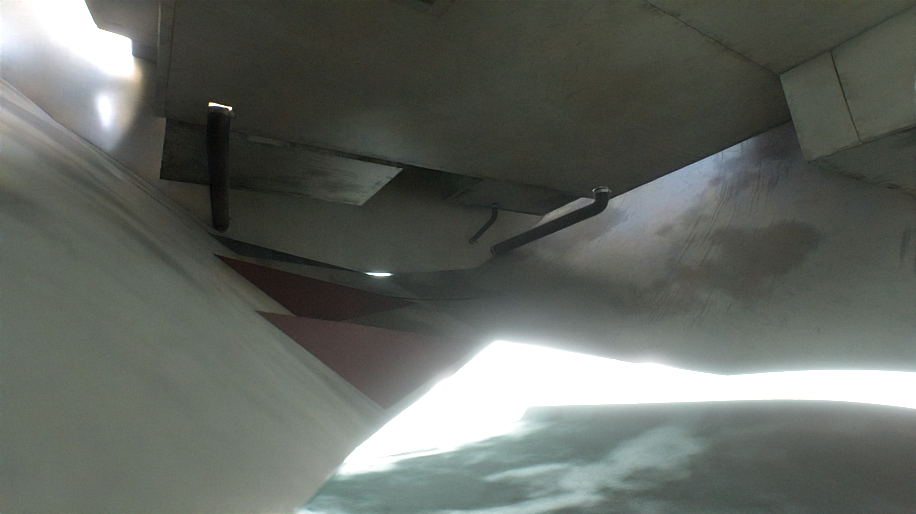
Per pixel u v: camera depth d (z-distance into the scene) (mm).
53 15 1423
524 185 1608
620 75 1045
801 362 1049
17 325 167
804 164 1659
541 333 1243
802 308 1179
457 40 897
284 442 248
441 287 1631
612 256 1722
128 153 1406
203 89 974
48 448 126
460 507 1149
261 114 1080
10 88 1252
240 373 304
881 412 1220
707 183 1874
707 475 1175
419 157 1347
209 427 195
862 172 1135
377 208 1806
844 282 1201
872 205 1403
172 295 353
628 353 1128
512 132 1251
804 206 1522
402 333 854
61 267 239
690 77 1072
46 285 208
